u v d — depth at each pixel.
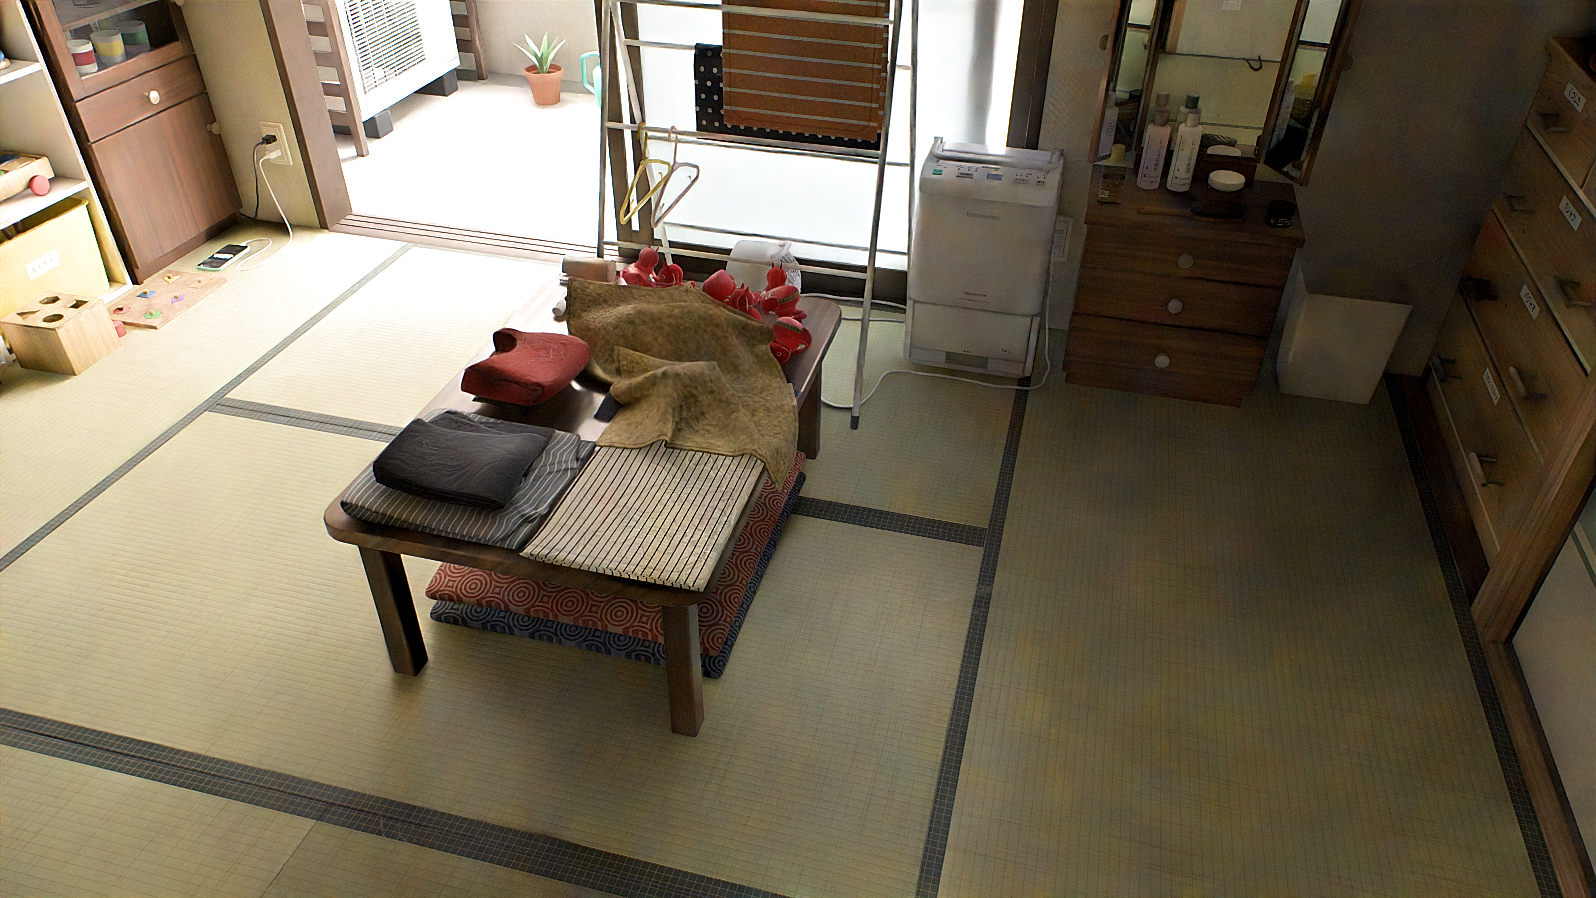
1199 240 2.353
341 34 3.553
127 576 2.091
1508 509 2.079
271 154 3.155
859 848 1.638
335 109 3.808
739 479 1.759
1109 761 1.771
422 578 2.094
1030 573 2.125
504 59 4.462
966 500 2.303
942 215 2.472
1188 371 2.530
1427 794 1.731
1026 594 2.078
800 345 2.043
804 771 1.747
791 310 2.123
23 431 2.461
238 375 2.656
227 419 2.508
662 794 1.710
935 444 2.462
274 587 2.071
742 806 1.694
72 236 2.806
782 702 1.860
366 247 3.215
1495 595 1.968
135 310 2.876
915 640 1.978
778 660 1.936
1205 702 1.872
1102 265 2.438
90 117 2.763
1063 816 1.687
